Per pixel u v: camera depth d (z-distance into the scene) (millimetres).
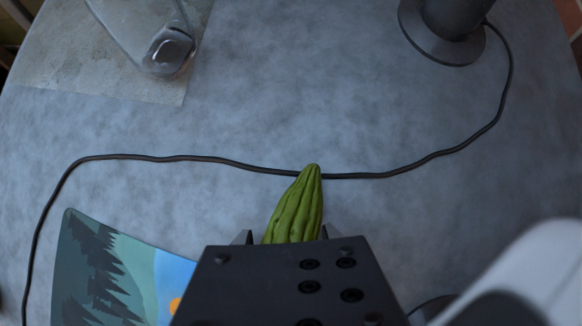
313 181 197
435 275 188
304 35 270
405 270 192
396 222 207
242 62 259
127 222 205
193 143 231
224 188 218
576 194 203
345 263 106
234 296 89
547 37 278
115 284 181
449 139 231
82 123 238
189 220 208
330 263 108
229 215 210
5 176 212
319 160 226
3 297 155
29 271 173
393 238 202
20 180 212
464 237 199
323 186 218
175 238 202
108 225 203
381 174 217
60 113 241
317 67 257
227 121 239
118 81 253
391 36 270
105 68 260
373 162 225
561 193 205
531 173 216
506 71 257
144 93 248
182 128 236
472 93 247
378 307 77
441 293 182
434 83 251
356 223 207
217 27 275
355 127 236
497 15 286
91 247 192
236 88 250
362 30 272
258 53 263
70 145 229
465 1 206
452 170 221
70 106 244
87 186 215
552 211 199
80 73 258
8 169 215
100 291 177
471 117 238
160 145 231
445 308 169
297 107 243
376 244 201
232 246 125
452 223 204
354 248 117
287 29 273
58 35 280
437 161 224
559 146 224
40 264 181
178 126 237
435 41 257
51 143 229
